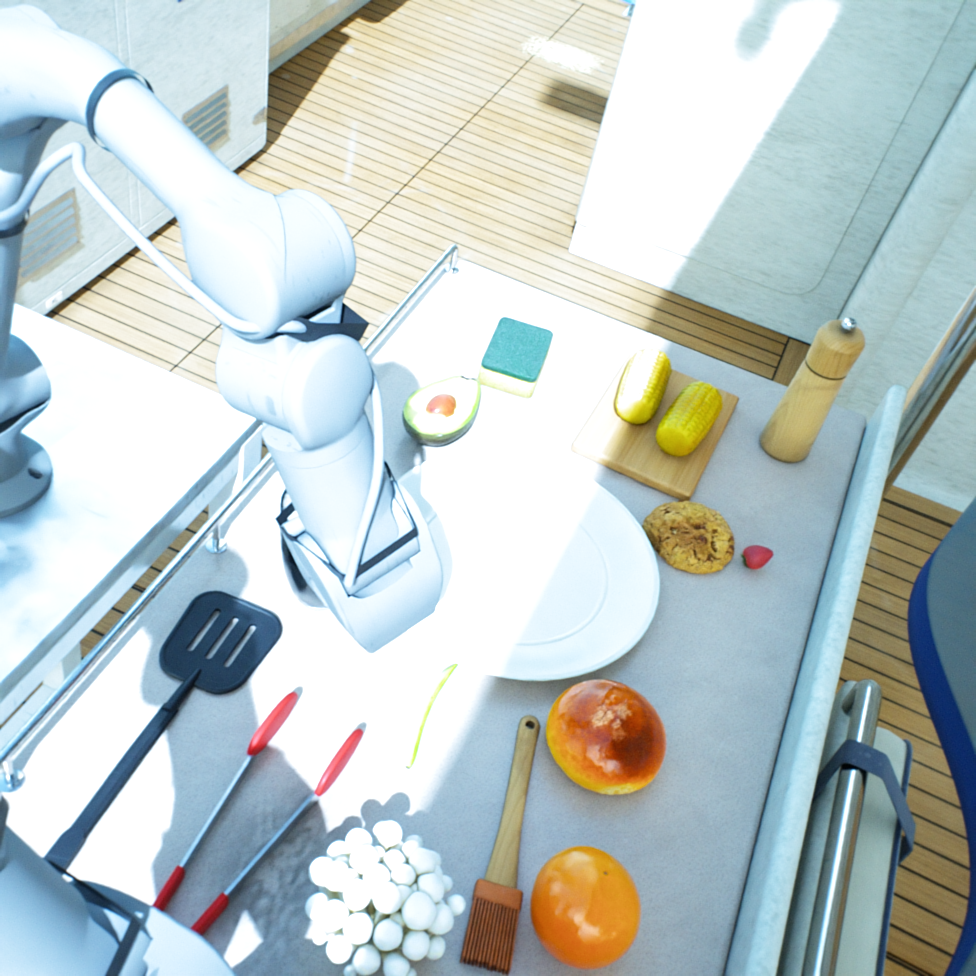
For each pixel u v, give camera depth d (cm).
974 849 65.1
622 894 78.3
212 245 59.6
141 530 103.1
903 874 193.8
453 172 327.4
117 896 54.5
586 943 77.1
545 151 344.6
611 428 121.2
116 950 51.4
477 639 99.4
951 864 196.8
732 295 296.4
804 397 118.2
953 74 244.8
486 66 376.2
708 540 111.4
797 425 120.4
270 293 59.0
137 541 102.1
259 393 64.4
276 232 59.4
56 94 63.7
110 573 99.4
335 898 79.8
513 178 330.7
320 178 313.1
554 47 393.9
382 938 73.7
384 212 307.1
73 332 120.0
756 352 290.8
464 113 352.2
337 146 326.2
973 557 69.9
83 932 50.7
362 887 74.8
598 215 297.5
